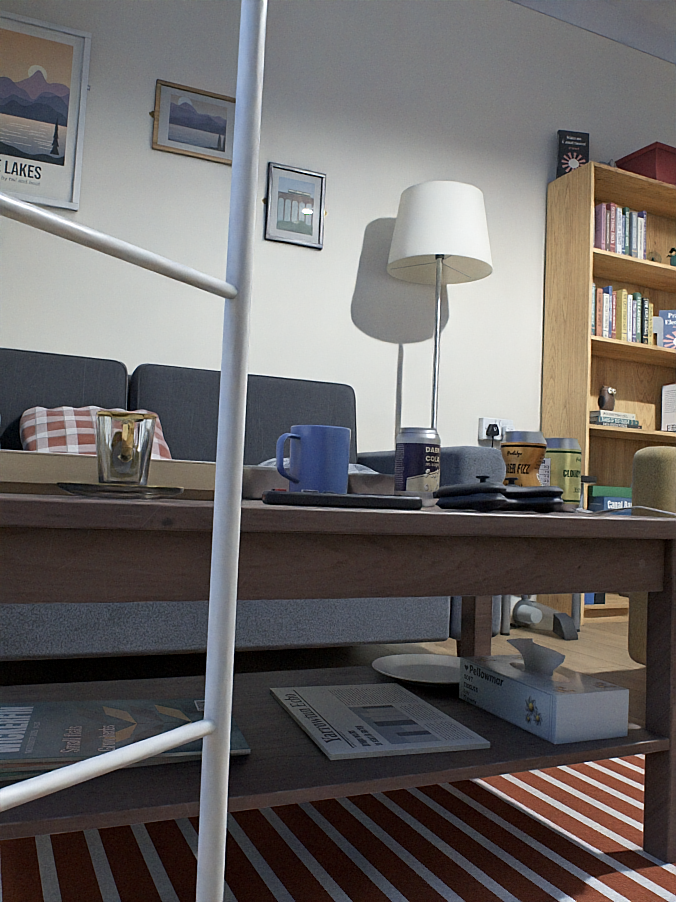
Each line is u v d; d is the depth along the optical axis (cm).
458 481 200.4
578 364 300.2
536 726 96.8
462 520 81.0
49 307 241.3
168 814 70.8
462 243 260.9
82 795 71.9
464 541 86.5
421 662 132.4
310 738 92.2
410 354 295.2
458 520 80.8
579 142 320.9
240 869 91.3
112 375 220.8
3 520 62.6
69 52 244.8
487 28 315.2
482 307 309.7
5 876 86.6
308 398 245.3
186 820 104.3
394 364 292.1
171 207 258.3
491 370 310.6
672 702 97.4
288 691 110.9
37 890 84.0
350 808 110.9
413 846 99.4
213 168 264.8
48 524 64.0
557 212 316.8
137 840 97.6
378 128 292.3
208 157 262.5
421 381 296.9
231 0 269.2
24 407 208.6
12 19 237.2
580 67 335.6
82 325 245.3
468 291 307.1
